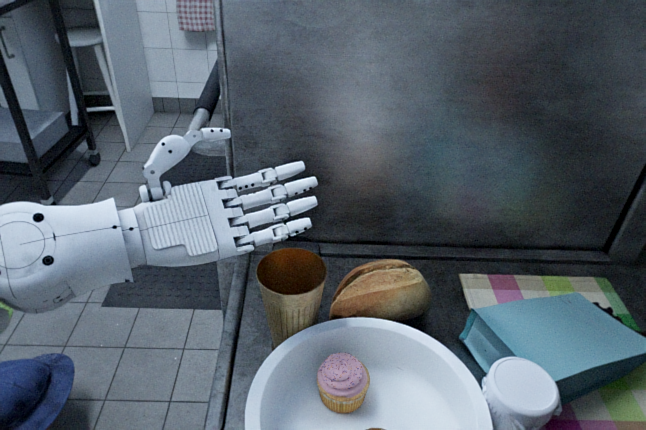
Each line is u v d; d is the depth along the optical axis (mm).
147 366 1661
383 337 613
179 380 1624
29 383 1323
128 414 1523
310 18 624
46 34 2612
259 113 701
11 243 389
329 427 569
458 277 783
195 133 480
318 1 612
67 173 2552
